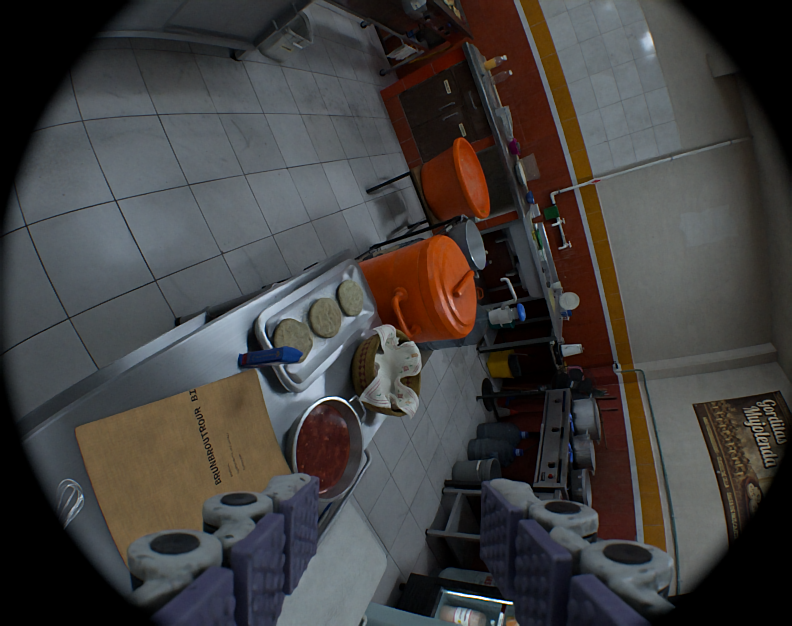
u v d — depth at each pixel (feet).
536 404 13.521
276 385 2.091
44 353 2.998
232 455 1.745
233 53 5.812
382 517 6.807
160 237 4.290
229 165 5.406
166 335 3.435
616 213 11.050
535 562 0.195
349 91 8.976
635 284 11.668
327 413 2.348
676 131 9.409
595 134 10.360
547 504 0.249
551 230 12.077
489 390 12.965
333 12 9.077
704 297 10.877
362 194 8.542
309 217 6.787
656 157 9.938
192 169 4.835
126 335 3.745
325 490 2.190
